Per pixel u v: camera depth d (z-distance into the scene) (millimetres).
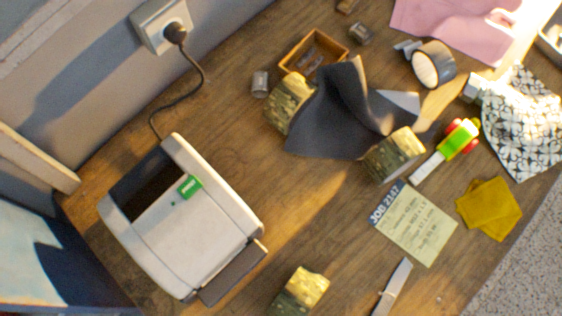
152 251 625
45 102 647
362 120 836
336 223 792
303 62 892
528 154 812
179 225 636
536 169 796
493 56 905
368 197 807
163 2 668
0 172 660
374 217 792
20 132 642
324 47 911
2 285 460
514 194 802
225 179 823
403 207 797
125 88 799
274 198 810
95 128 809
